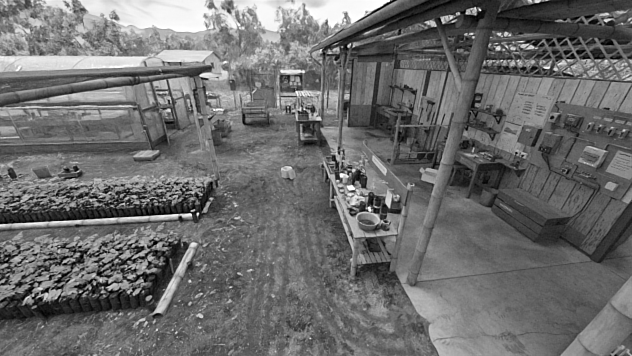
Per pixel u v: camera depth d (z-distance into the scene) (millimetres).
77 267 2572
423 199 4390
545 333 2188
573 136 3167
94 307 2268
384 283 2682
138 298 2329
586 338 1017
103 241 2956
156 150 6190
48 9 21720
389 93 8928
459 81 1787
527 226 3534
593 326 996
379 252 2859
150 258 2523
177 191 3920
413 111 7338
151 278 2473
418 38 3162
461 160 4547
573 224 3261
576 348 1057
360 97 8858
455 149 1891
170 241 2804
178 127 8464
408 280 2652
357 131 8759
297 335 2149
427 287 2643
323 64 8147
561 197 3381
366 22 2387
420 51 5262
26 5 19969
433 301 2485
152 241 2989
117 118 6506
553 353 2030
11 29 19591
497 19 1608
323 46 5299
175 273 2681
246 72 21492
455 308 2415
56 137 6524
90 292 2296
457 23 1635
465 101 1723
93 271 2535
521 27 1650
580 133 3086
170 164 5659
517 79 3962
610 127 2782
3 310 2138
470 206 4199
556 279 2760
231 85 11726
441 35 1952
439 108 6071
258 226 3581
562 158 3312
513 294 2571
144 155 5850
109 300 2293
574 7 1340
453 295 2553
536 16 1614
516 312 2379
